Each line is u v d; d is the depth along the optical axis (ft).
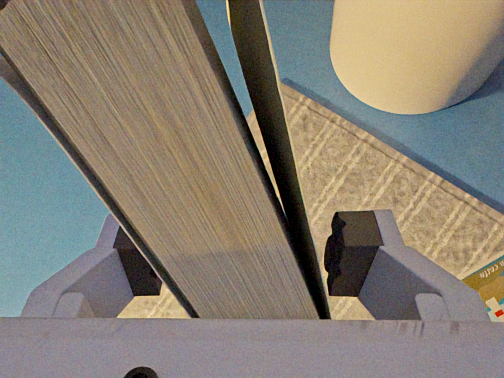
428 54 1.138
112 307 0.319
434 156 1.371
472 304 0.229
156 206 0.242
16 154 1.650
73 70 0.197
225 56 1.541
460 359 0.179
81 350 0.198
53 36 0.188
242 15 0.272
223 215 0.243
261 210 0.239
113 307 0.320
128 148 0.221
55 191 1.601
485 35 1.065
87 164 0.228
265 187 0.256
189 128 0.212
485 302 1.278
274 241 0.252
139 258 0.299
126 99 0.205
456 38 1.073
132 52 0.190
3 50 0.193
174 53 0.190
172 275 0.275
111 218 0.313
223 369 0.186
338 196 1.397
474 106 1.366
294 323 0.202
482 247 1.301
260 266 0.265
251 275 0.270
